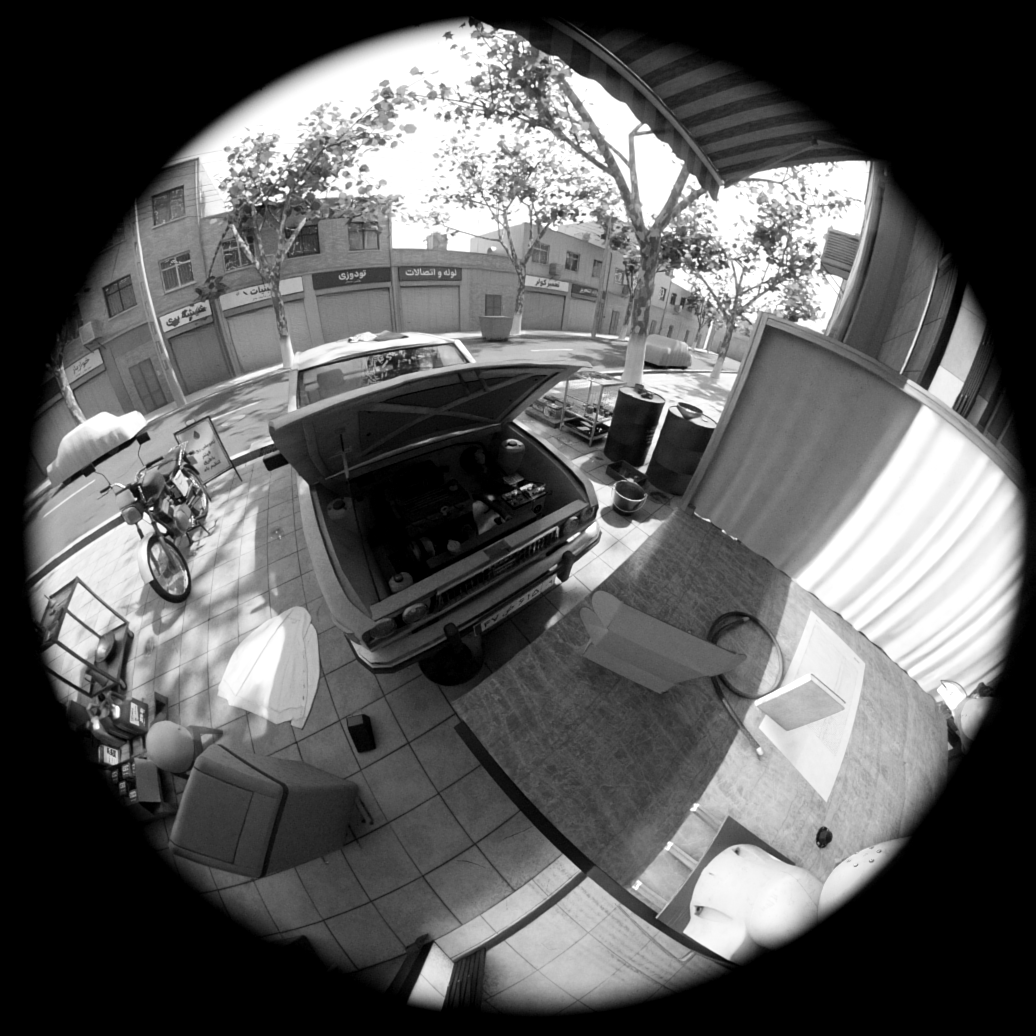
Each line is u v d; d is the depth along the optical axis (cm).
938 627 38.9
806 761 41.3
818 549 81.0
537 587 137.3
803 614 79.5
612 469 302.2
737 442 94.8
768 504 94.2
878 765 30.8
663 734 54.2
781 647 70.1
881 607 61.1
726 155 80.3
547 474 173.4
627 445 314.0
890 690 47.9
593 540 164.8
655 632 45.5
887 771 27.7
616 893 27.1
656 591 88.2
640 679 63.0
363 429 100.5
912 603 49.6
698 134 69.2
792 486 83.1
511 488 175.8
